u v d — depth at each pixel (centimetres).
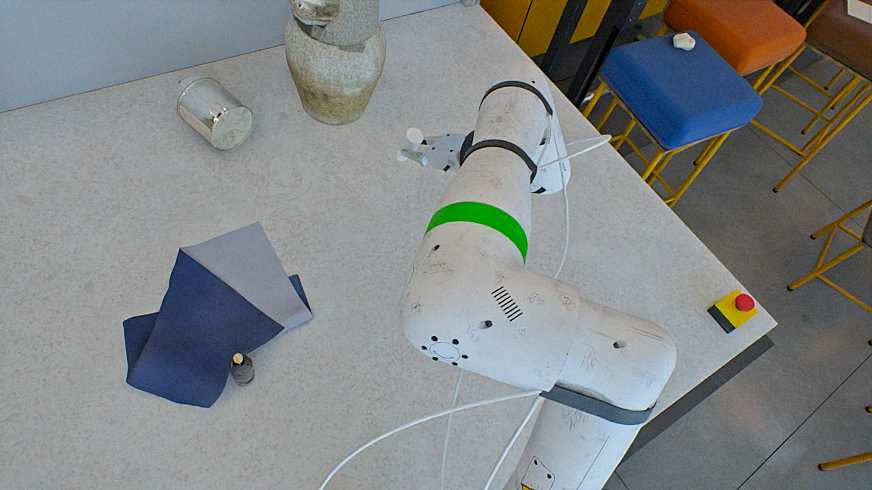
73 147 124.5
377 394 106.7
